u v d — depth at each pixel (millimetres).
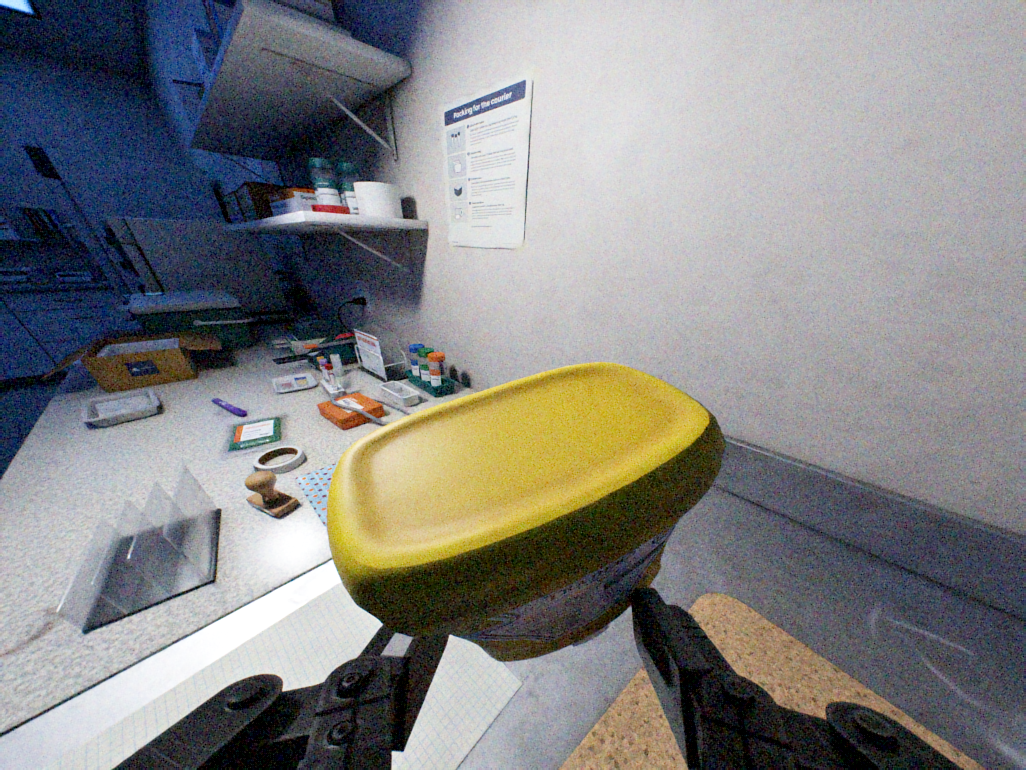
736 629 277
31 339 2277
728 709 59
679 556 346
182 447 563
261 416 670
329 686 64
